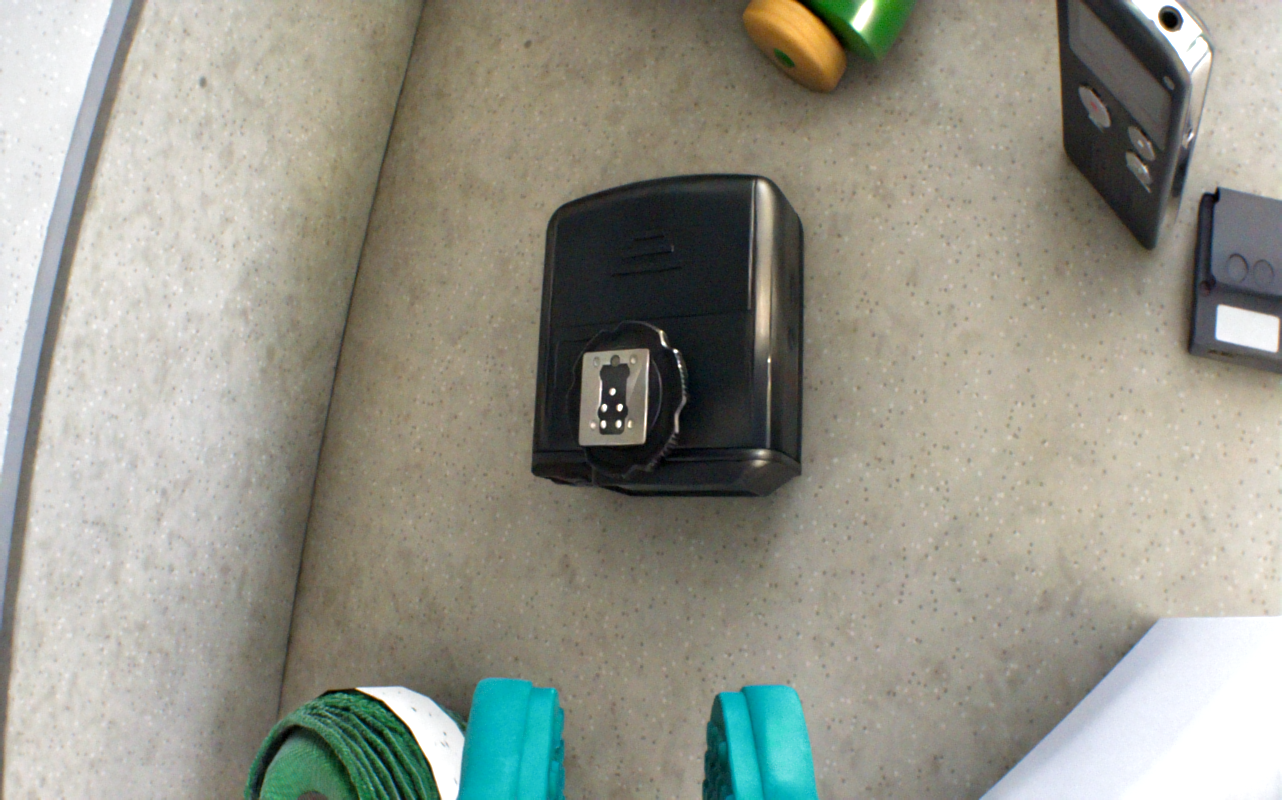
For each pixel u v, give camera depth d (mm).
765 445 233
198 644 295
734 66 290
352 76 327
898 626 243
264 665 325
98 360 247
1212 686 95
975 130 252
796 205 274
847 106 271
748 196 243
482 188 326
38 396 234
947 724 233
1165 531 214
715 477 236
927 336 251
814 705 249
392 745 245
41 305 236
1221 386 212
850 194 267
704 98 293
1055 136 242
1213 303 205
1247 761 82
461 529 308
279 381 318
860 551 250
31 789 232
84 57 225
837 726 246
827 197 270
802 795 97
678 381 232
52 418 234
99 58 240
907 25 266
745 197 243
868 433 254
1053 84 244
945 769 231
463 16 345
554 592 290
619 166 303
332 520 335
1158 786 89
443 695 302
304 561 338
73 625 246
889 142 264
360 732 247
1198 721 90
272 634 327
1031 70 247
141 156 251
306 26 302
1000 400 239
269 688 328
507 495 302
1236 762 83
